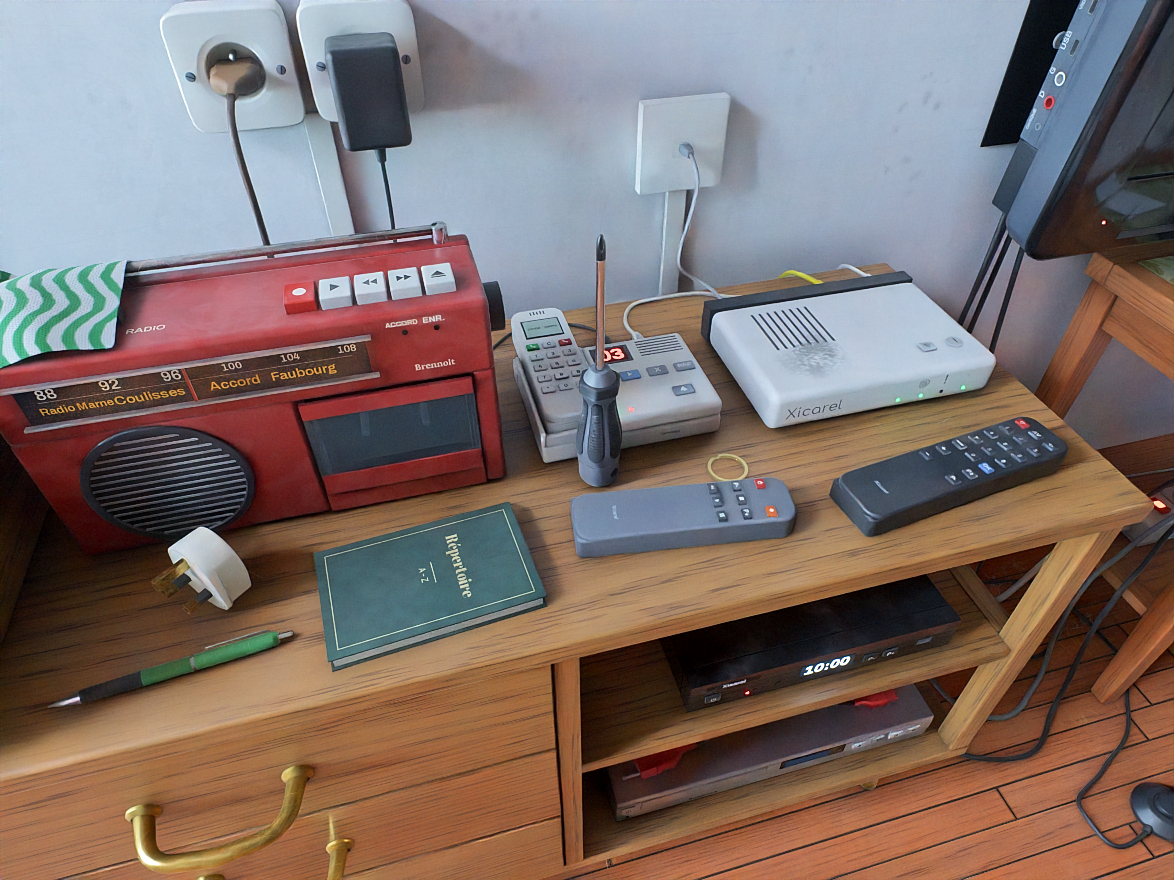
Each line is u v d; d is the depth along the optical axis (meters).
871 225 0.833
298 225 0.668
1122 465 1.153
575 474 0.599
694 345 0.728
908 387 0.634
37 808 0.458
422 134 0.646
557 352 0.638
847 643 0.668
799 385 0.614
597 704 0.676
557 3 0.607
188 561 0.477
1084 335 0.965
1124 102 0.662
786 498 0.551
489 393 0.531
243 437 0.501
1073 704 1.044
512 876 0.735
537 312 0.687
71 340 0.435
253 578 0.525
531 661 0.489
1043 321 1.012
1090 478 0.594
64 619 0.501
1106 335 0.961
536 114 0.660
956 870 0.891
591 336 0.739
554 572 0.528
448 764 0.557
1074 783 0.965
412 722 0.506
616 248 0.768
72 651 0.483
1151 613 0.943
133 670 0.473
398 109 0.548
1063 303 0.999
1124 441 1.262
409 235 0.528
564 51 0.632
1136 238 0.793
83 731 0.444
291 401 0.494
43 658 0.479
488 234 0.721
